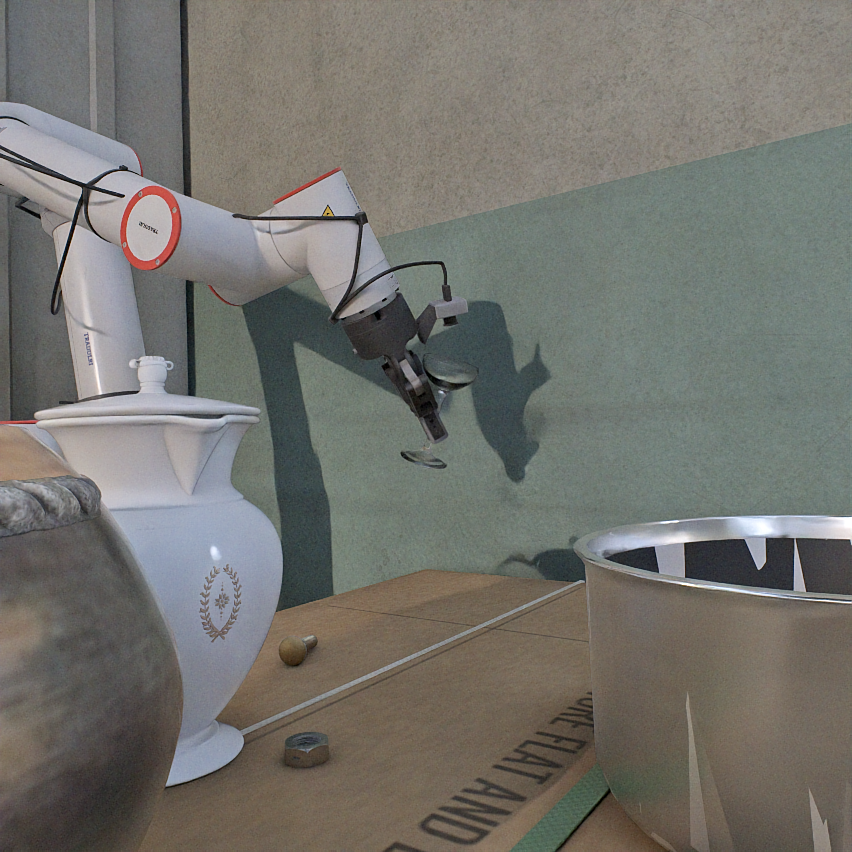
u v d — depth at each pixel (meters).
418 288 1.138
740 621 0.258
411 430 1.145
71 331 0.953
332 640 0.648
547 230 1.009
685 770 0.278
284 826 0.334
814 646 0.243
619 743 0.317
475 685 0.518
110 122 1.322
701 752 0.272
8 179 0.814
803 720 0.246
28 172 0.784
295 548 1.295
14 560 0.173
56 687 0.167
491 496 1.060
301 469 1.287
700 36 0.889
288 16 1.311
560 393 0.997
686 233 0.899
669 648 0.283
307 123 1.282
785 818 0.250
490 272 1.062
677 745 0.281
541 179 1.015
